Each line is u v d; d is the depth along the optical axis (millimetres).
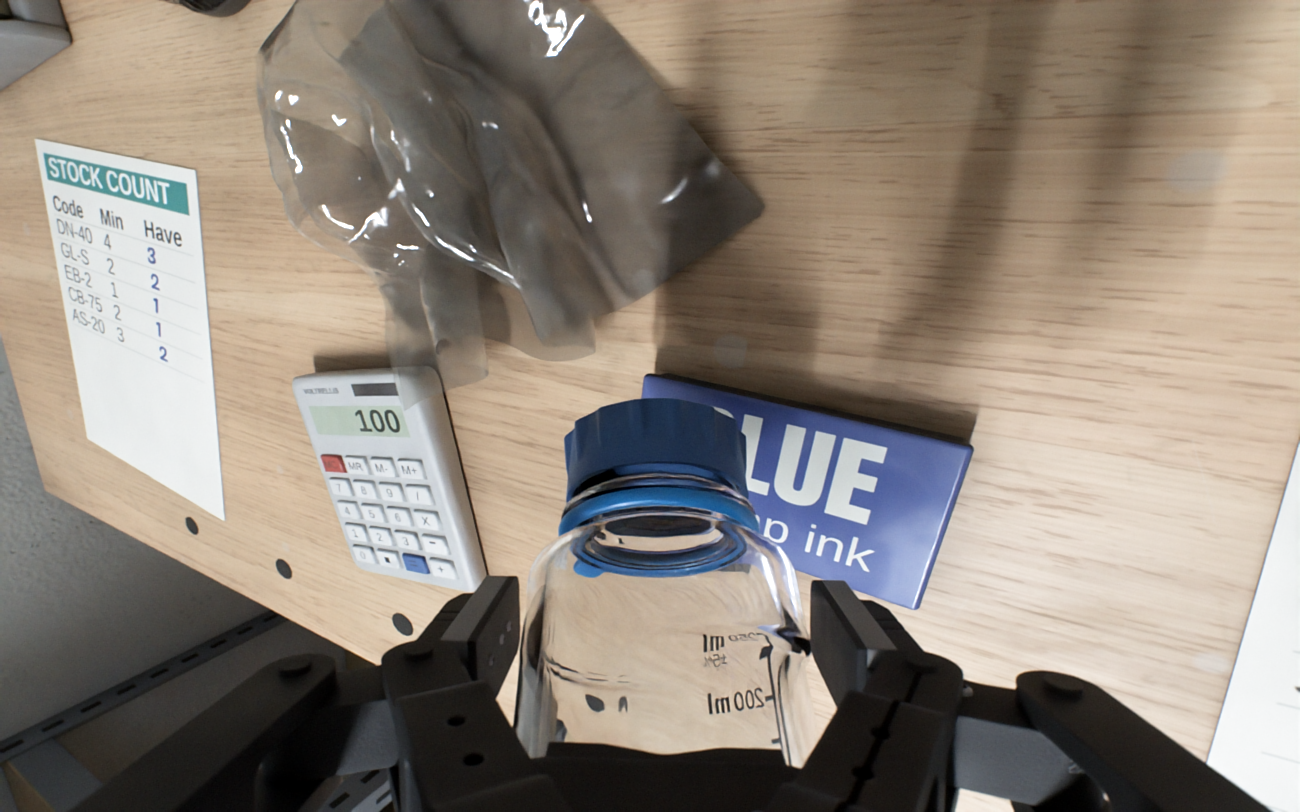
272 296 396
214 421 472
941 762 87
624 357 277
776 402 232
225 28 352
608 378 284
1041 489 208
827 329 229
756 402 235
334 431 369
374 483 365
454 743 83
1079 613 212
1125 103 173
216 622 959
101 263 496
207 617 946
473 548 352
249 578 513
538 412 310
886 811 70
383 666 111
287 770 106
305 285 376
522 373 309
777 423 232
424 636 132
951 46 189
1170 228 175
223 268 415
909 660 109
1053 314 194
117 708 870
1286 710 190
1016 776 100
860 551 229
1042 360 199
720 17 220
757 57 217
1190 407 183
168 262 445
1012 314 199
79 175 477
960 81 190
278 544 475
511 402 317
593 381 288
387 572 390
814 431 226
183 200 415
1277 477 178
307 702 104
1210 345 177
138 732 899
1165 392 185
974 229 198
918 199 204
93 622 823
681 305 256
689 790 81
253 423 447
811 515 235
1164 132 171
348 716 108
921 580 221
